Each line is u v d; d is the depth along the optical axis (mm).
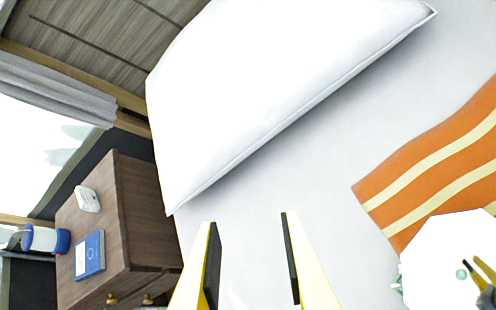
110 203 999
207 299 97
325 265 512
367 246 478
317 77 514
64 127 1157
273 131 588
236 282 615
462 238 344
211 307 99
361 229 492
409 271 372
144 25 840
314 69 507
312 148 589
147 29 852
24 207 1455
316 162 576
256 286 584
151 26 849
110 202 1001
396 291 394
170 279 1052
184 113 642
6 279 1622
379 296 445
